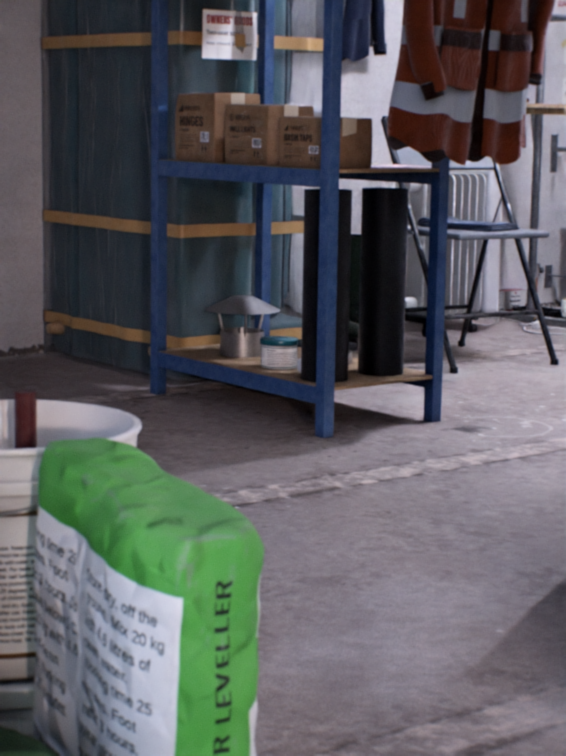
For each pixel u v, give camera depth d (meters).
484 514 3.400
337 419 4.425
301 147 4.191
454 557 3.065
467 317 5.356
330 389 4.156
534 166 6.472
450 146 4.165
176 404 4.608
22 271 5.434
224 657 1.314
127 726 1.347
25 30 5.320
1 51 5.277
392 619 2.683
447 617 2.699
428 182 4.372
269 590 2.833
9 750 1.312
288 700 2.306
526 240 6.945
